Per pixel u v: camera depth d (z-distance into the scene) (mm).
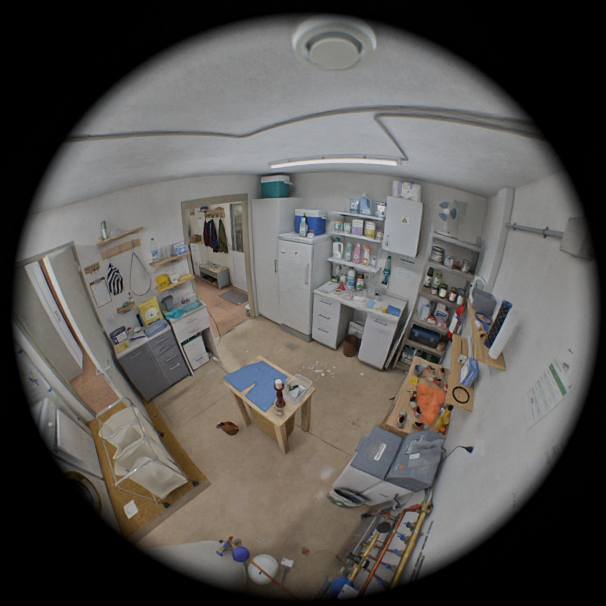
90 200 971
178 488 1087
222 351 2893
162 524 732
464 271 1703
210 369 2558
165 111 327
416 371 1454
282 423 1258
